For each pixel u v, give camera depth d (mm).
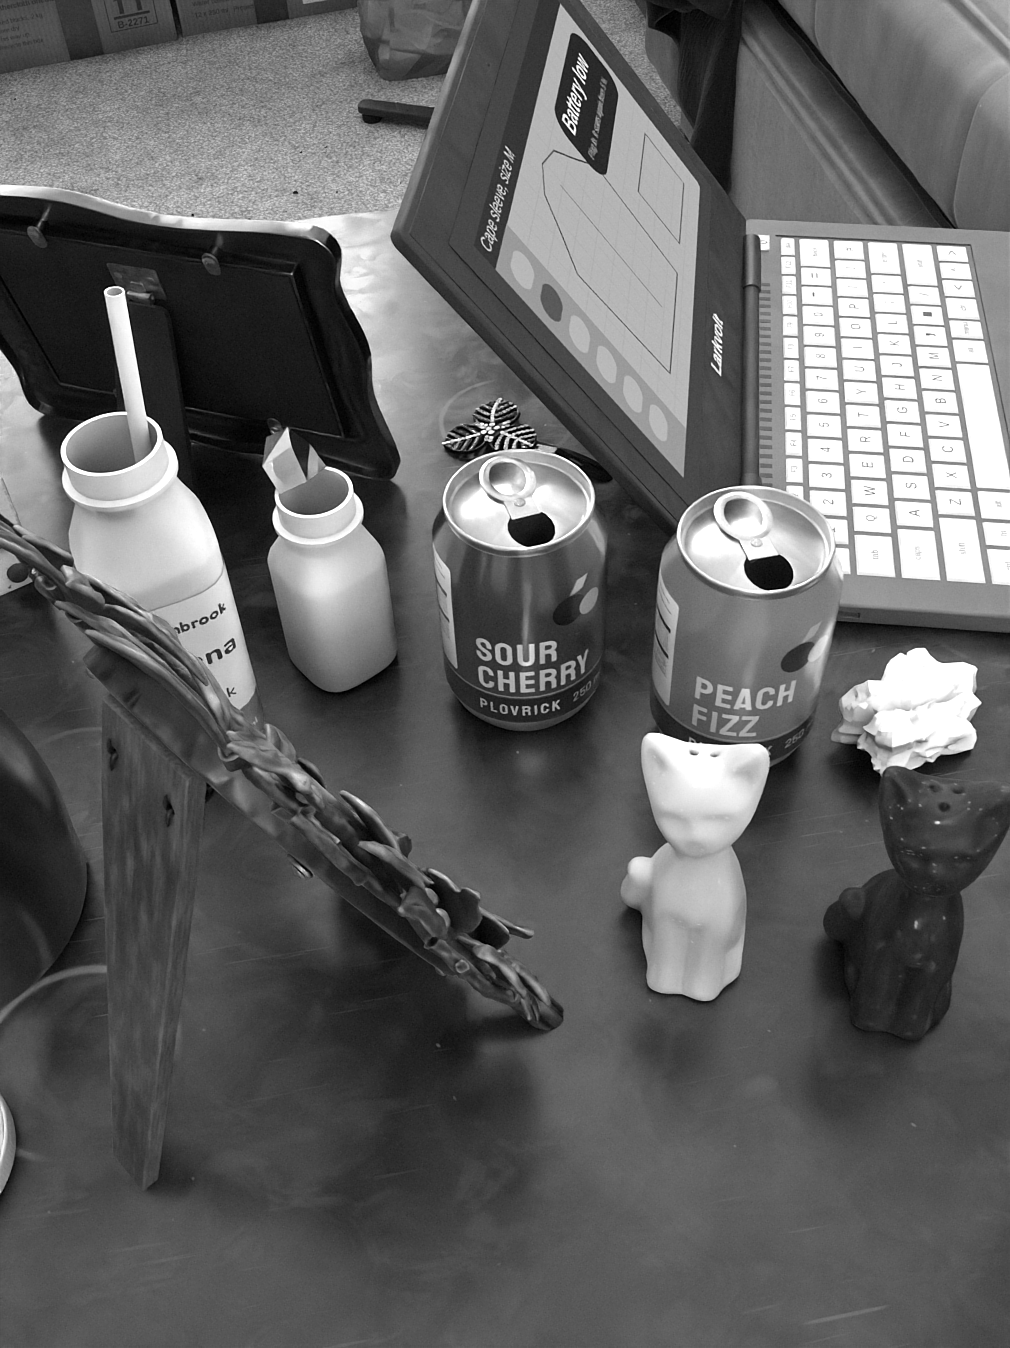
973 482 618
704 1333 390
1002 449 631
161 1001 363
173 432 607
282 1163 428
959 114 921
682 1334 390
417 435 670
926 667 527
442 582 493
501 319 493
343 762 535
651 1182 420
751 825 509
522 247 528
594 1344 389
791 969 468
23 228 568
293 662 565
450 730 544
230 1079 447
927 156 979
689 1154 426
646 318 600
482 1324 394
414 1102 440
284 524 504
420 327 732
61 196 539
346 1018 461
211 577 464
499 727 544
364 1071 448
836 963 469
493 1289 400
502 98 566
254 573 608
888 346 687
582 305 552
